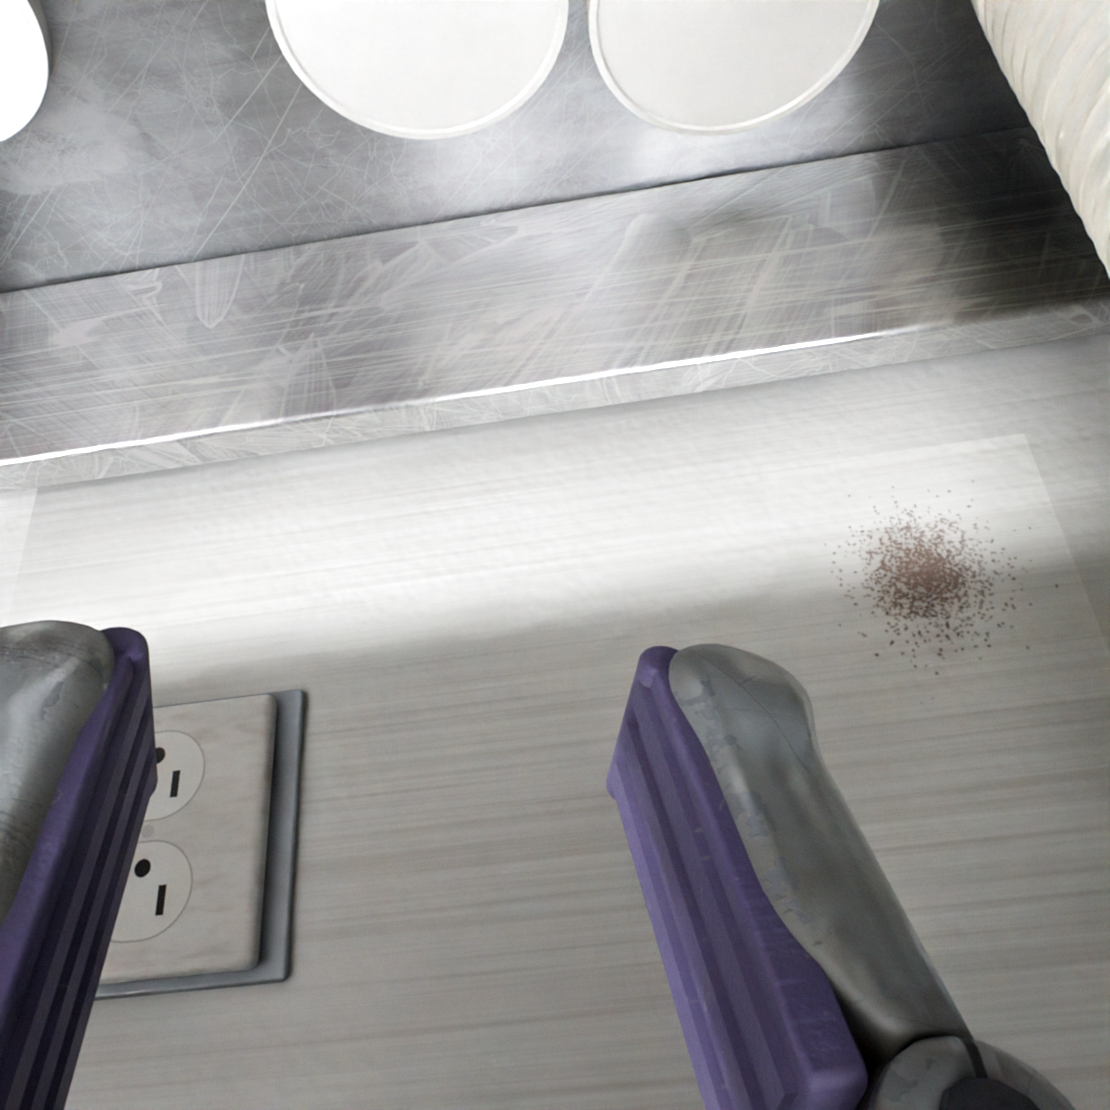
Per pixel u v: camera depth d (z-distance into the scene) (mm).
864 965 57
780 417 402
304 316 420
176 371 414
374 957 320
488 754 348
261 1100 304
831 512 377
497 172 419
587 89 388
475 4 349
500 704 357
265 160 406
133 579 406
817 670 347
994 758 324
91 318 437
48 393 418
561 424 415
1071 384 391
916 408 395
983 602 351
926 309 376
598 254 414
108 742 64
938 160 414
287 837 339
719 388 395
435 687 364
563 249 418
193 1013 319
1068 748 322
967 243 389
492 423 421
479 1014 307
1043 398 389
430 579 387
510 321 402
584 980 308
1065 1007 287
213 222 430
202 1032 316
